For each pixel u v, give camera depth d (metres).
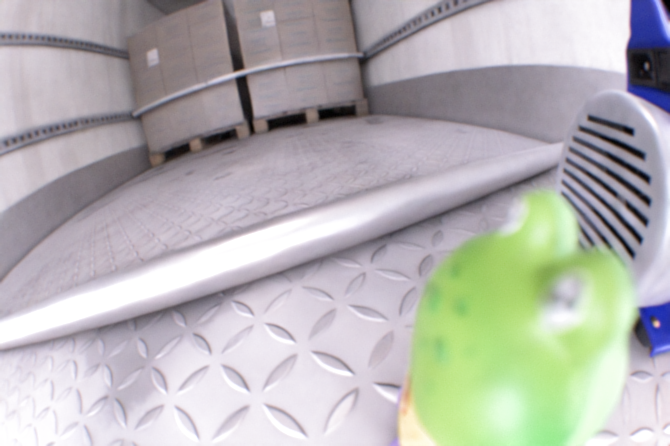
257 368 0.114
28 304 0.170
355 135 0.812
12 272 0.338
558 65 0.342
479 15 0.523
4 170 0.329
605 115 0.052
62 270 0.262
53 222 0.690
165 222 0.351
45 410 0.050
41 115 0.531
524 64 0.464
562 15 0.232
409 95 1.258
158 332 0.140
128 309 0.134
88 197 0.997
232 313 0.154
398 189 0.192
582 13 0.166
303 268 0.189
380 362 0.108
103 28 0.847
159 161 1.762
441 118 1.034
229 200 0.380
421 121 1.046
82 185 0.943
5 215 0.352
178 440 0.072
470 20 0.578
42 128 0.550
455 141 0.547
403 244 0.195
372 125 1.063
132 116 1.452
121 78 1.269
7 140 0.310
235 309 0.157
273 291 0.169
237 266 0.155
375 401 0.090
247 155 0.829
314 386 0.101
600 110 0.055
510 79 0.546
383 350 0.114
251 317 0.149
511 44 0.471
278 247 0.162
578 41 0.236
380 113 1.780
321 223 0.171
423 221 0.222
